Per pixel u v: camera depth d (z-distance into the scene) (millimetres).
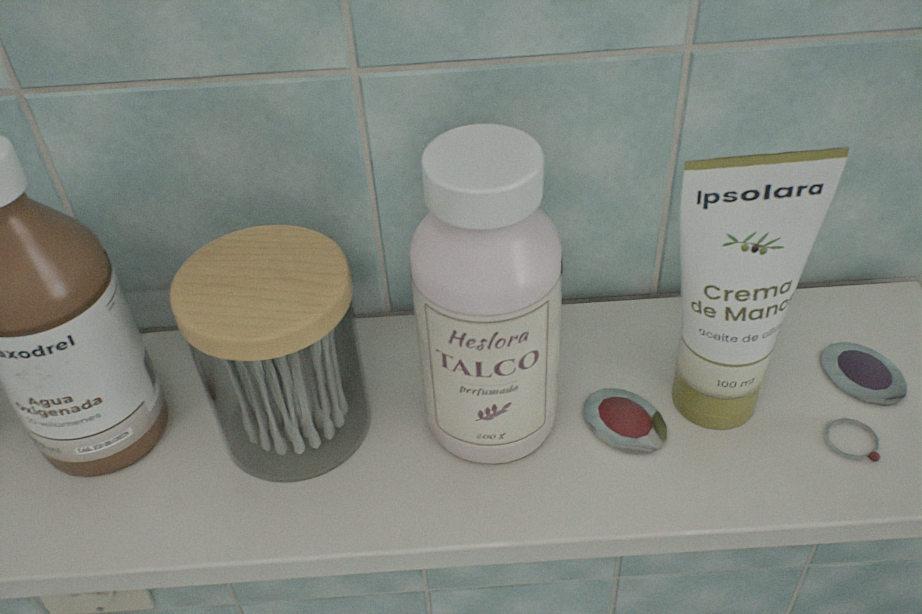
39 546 394
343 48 396
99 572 383
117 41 388
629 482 404
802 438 418
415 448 423
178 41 390
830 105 428
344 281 369
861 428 420
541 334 365
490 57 402
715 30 399
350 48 397
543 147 435
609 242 478
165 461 424
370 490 407
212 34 388
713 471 406
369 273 484
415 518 395
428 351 378
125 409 402
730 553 693
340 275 371
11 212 341
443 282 343
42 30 383
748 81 416
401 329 482
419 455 420
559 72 408
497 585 712
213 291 367
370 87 409
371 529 392
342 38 392
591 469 410
